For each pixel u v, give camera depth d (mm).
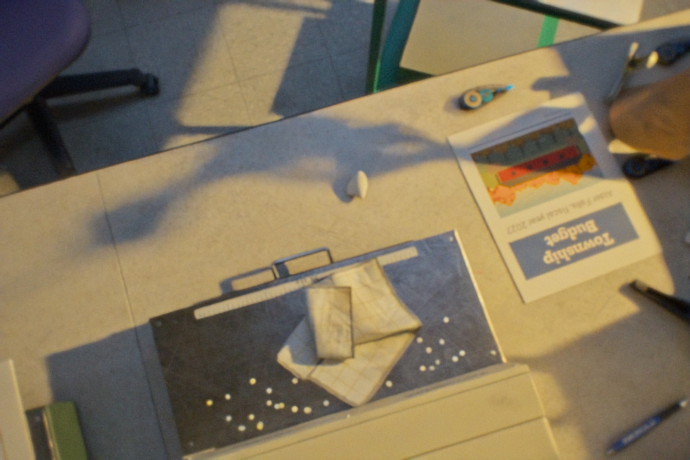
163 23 1888
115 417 781
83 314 808
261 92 1840
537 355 796
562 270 817
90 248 827
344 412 692
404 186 844
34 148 1805
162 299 812
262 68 1856
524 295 810
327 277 742
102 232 832
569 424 778
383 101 870
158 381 790
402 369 729
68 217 836
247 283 816
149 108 1830
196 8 1899
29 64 1329
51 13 1344
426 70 1507
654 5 1899
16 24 1331
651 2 1901
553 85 875
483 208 835
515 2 1018
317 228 832
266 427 716
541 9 1016
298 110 1827
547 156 851
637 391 786
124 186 845
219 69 1855
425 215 835
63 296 813
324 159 853
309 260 823
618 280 816
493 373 647
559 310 808
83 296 813
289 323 741
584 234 827
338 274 741
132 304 811
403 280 752
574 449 771
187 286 816
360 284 749
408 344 734
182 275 819
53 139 1683
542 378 790
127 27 1886
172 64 1859
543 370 792
